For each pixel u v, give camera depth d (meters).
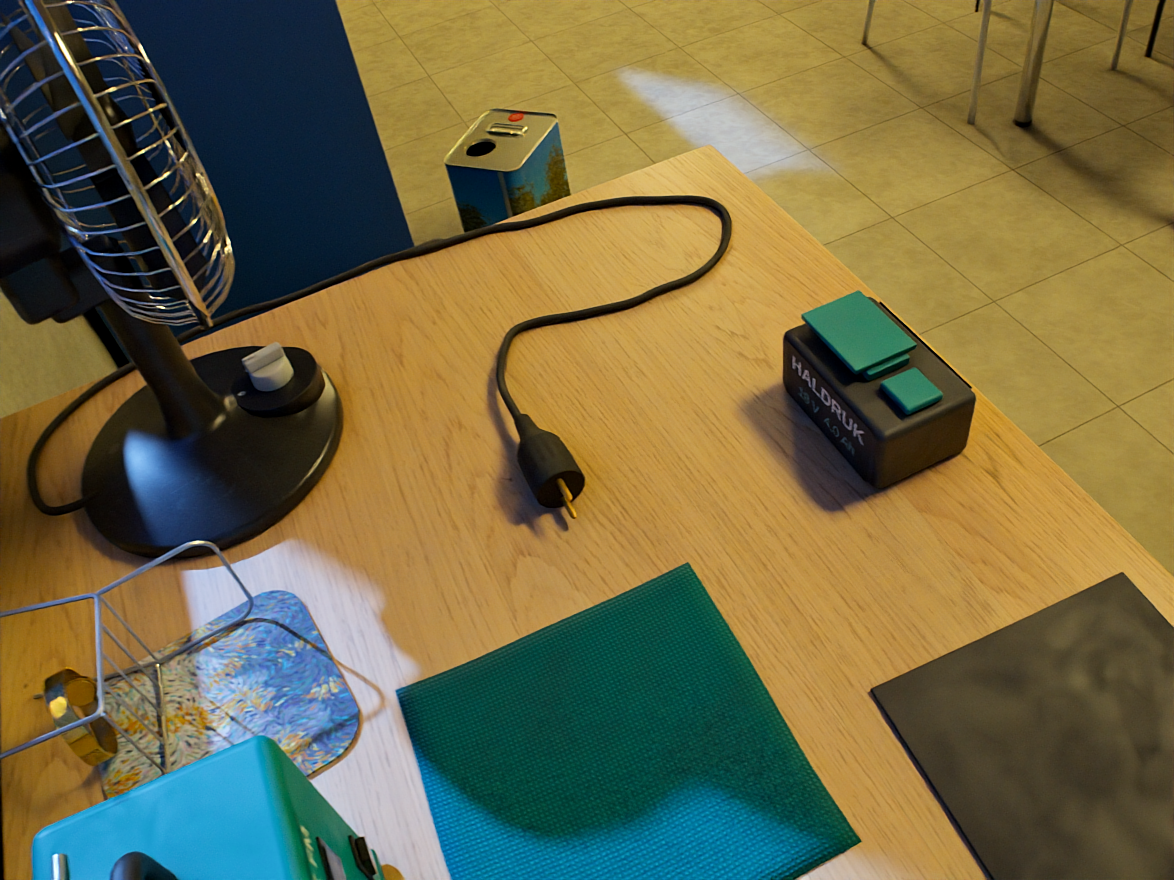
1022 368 1.755
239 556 0.683
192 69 1.173
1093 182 2.088
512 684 0.584
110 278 0.616
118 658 0.638
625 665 0.581
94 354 1.305
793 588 0.601
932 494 0.632
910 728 0.526
